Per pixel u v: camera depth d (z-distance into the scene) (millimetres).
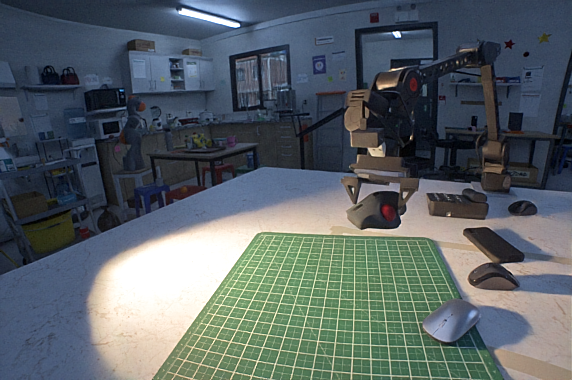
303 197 1003
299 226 768
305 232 730
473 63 627
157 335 389
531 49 2643
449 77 3189
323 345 365
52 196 3081
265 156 4339
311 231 734
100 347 357
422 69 514
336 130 4193
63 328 390
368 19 3470
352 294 471
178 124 4359
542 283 428
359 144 397
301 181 1209
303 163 3163
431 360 316
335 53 3849
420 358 322
